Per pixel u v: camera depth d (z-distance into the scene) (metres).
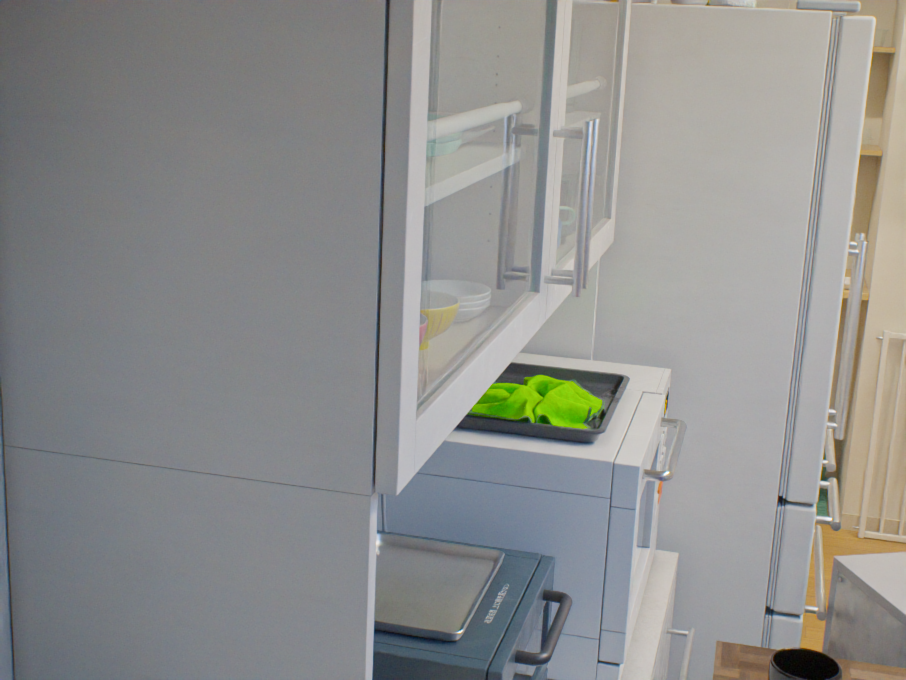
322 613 0.989
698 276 2.098
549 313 1.536
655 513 2.003
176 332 0.965
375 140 0.892
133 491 1.006
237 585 1.002
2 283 0.993
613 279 2.135
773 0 3.242
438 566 1.549
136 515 1.011
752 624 2.212
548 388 1.785
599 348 2.168
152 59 0.919
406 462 0.967
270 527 0.983
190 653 1.028
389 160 0.894
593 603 1.675
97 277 0.971
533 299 1.426
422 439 1.007
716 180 2.056
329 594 0.984
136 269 0.961
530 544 1.678
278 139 0.909
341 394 0.942
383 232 0.907
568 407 1.743
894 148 4.355
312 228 0.918
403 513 1.714
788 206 2.037
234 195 0.927
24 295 0.990
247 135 0.914
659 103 2.050
